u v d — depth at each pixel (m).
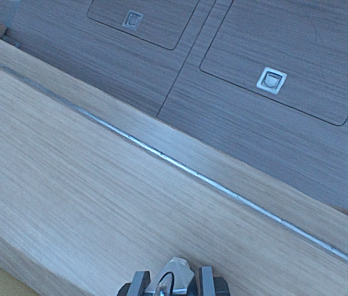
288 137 0.804
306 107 0.799
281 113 0.818
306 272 0.121
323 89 0.791
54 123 0.174
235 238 0.132
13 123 0.185
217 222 0.135
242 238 0.131
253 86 0.854
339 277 0.117
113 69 1.021
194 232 0.138
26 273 0.166
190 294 0.116
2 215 0.178
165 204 0.145
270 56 0.850
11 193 0.178
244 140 0.841
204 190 0.139
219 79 0.890
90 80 1.046
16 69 0.223
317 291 0.119
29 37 1.172
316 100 0.793
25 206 0.173
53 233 0.164
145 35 0.997
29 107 0.182
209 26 0.925
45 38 1.143
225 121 0.867
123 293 0.113
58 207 0.165
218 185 0.158
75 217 0.161
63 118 0.172
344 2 0.804
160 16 0.988
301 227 0.145
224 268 0.132
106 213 0.155
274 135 0.816
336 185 0.750
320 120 0.783
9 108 0.187
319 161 0.771
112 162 0.158
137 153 0.154
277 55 0.843
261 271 0.127
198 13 0.943
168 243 0.142
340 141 0.761
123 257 0.148
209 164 0.165
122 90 0.997
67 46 1.102
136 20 1.031
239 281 0.129
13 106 0.187
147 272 0.121
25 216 0.172
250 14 0.886
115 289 0.147
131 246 0.148
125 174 0.154
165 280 0.110
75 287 0.155
